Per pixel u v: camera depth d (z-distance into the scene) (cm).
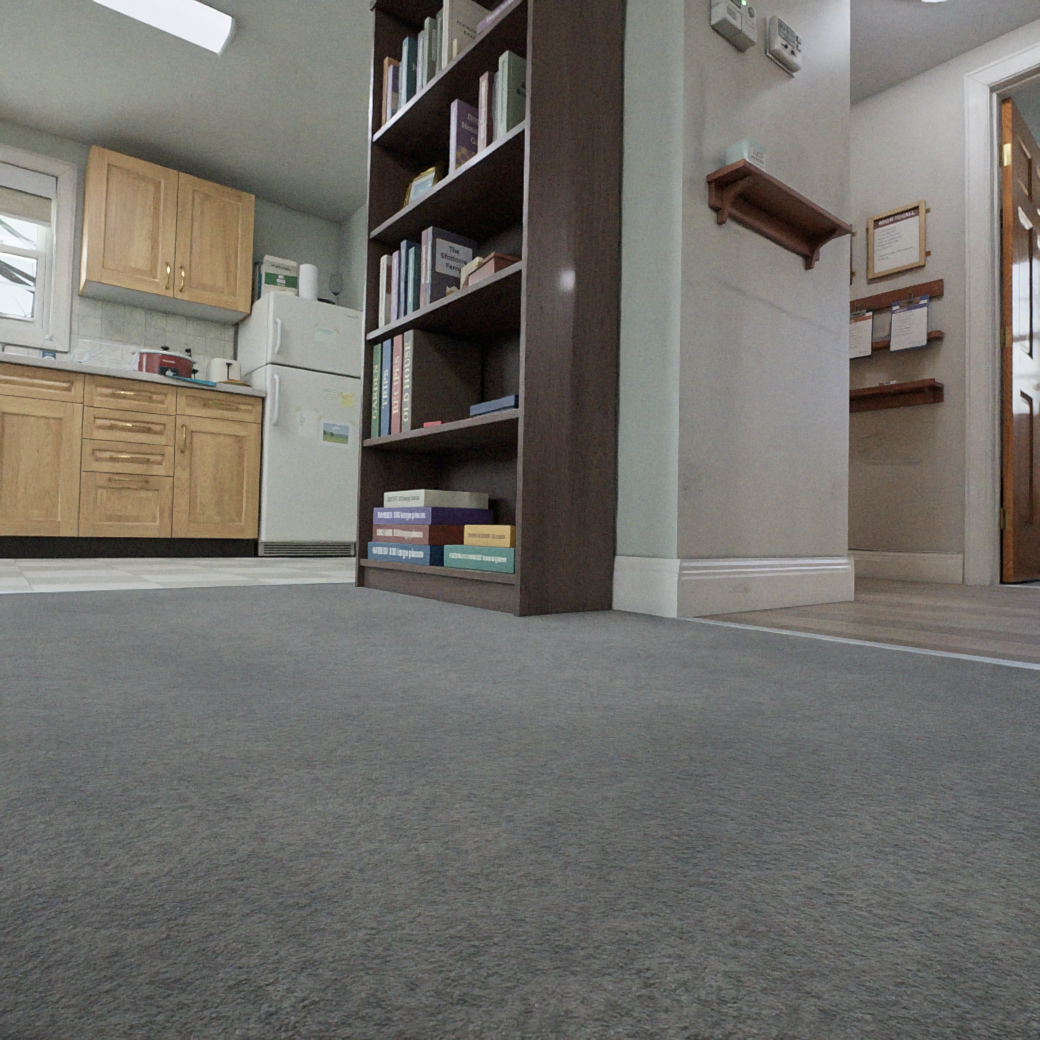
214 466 350.0
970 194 276.2
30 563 273.0
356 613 139.7
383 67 206.7
